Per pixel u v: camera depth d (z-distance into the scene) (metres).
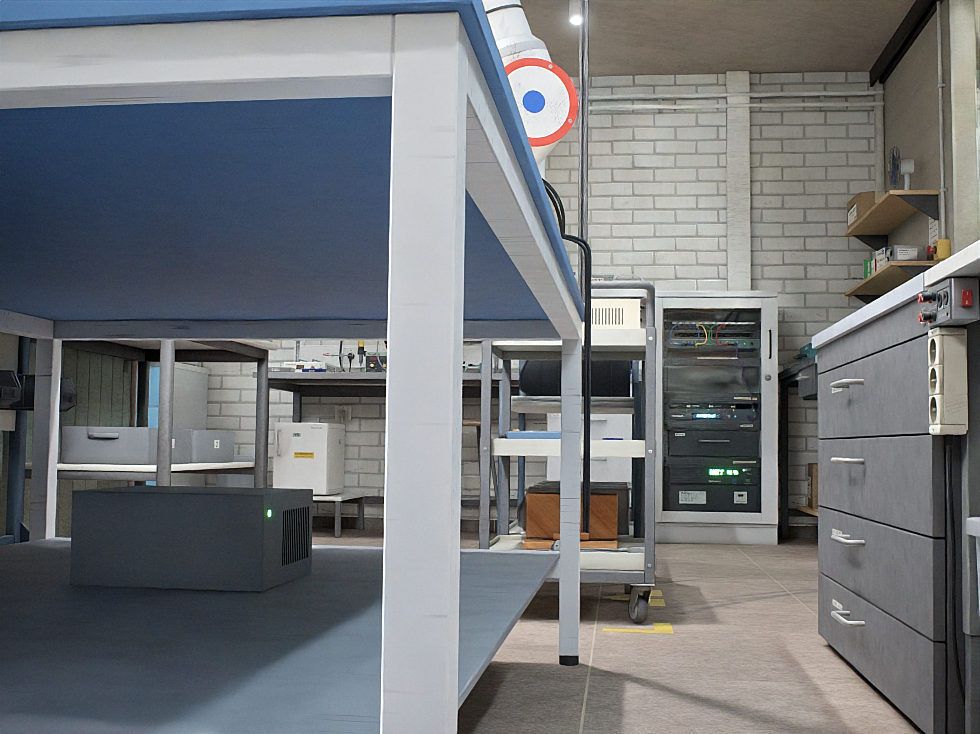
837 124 5.975
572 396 2.393
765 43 5.593
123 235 1.487
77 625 1.341
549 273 1.500
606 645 2.605
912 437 1.802
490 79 0.837
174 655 1.164
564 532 2.376
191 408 5.994
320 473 5.568
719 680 2.222
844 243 5.927
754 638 2.721
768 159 6.003
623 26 5.401
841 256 5.927
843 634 2.342
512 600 1.628
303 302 2.170
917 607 1.760
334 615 1.459
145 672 1.075
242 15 0.716
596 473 5.328
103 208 1.316
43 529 2.522
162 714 0.909
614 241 6.070
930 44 5.007
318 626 1.369
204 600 1.577
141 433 3.611
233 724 0.882
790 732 1.811
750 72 6.031
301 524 1.876
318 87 0.730
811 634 2.787
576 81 6.150
